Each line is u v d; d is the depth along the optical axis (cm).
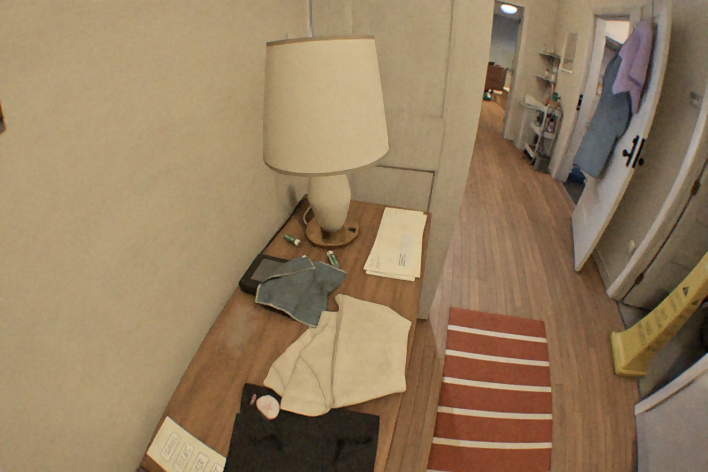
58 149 15.7
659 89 68.7
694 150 64.4
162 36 24.2
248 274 54.8
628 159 108.6
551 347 125.2
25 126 9.9
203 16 29.4
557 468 76.6
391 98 72.8
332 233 66.8
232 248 57.1
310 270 56.5
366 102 41.6
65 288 19.4
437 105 71.6
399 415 105.7
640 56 71.3
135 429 29.0
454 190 88.5
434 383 116.5
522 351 125.0
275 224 74.7
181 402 36.4
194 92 35.4
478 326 138.2
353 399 38.2
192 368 41.6
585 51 168.2
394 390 39.4
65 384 17.4
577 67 193.5
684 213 85.0
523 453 85.9
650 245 109.9
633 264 124.2
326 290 55.1
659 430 59.2
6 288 10.2
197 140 39.9
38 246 15.1
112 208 26.2
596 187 161.9
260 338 47.8
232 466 29.6
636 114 98.8
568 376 110.9
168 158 34.6
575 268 165.9
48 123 13.1
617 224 148.1
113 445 23.1
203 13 29.0
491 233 195.9
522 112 302.3
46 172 14.8
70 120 16.1
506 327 136.7
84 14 10.4
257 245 67.3
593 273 164.4
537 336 130.8
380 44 62.1
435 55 61.6
